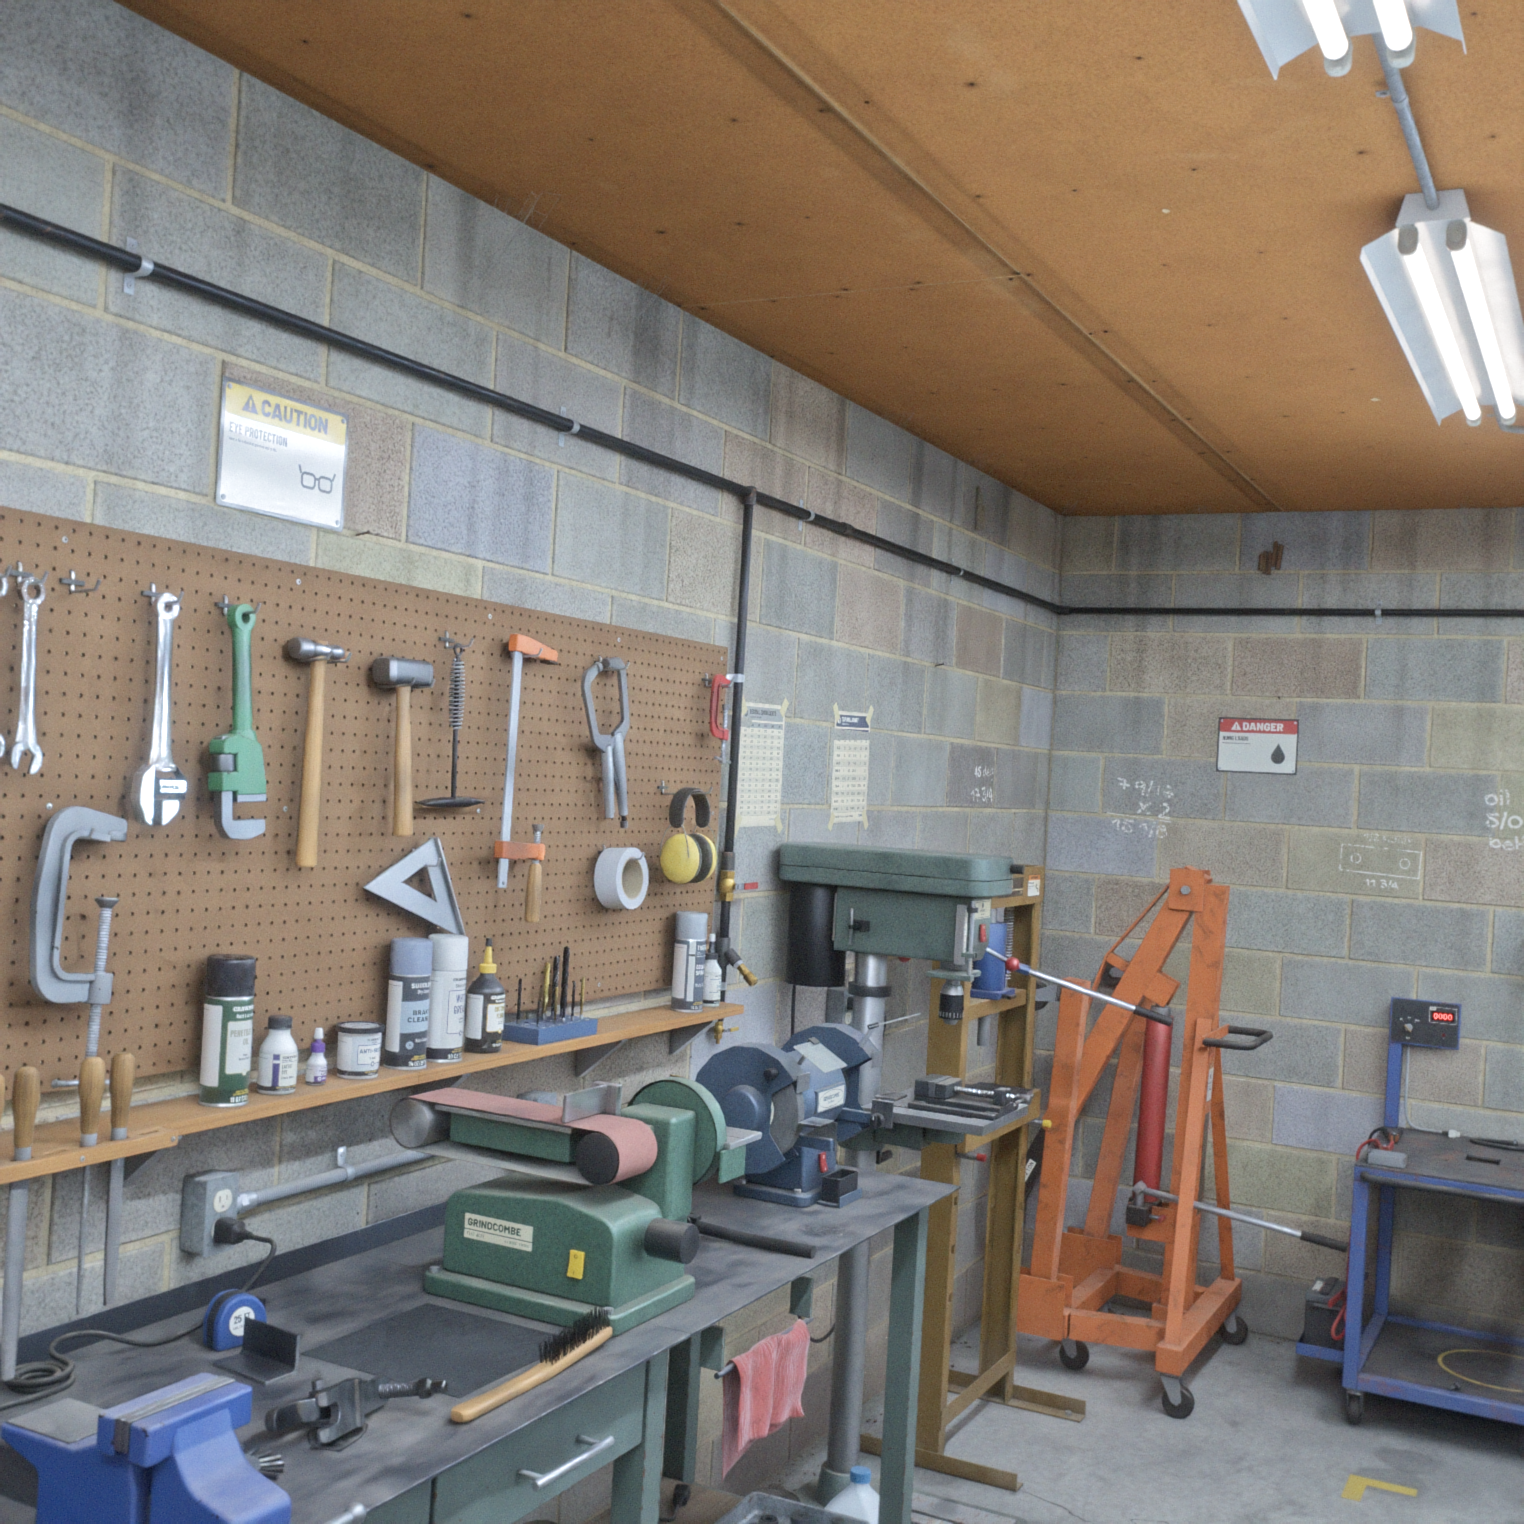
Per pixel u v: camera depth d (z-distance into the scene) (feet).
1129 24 6.589
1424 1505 13.306
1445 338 9.776
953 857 11.823
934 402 13.336
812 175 8.447
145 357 7.155
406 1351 7.218
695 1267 8.683
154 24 7.110
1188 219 8.775
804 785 13.068
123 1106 6.651
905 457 14.532
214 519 7.541
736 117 7.754
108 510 7.018
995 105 7.448
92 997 6.745
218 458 7.544
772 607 12.437
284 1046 7.688
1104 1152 17.397
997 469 16.006
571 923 10.116
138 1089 7.316
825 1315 13.913
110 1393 6.578
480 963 9.328
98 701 6.920
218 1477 4.926
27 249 6.610
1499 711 16.445
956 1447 13.930
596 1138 7.703
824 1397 13.978
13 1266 6.258
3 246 6.513
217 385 7.537
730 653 11.897
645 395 10.721
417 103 7.805
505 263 9.354
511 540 9.529
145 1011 7.221
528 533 9.671
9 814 6.566
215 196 7.460
